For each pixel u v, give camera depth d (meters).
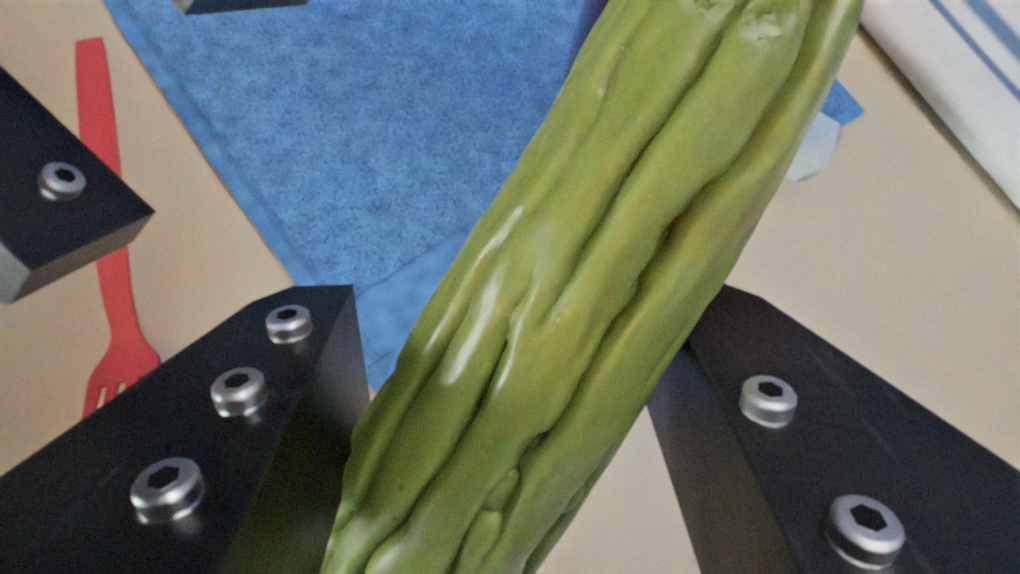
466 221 0.273
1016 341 0.284
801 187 0.298
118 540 0.054
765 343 0.081
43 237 0.090
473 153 0.283
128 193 0.105
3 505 0.057
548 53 0.302
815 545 0.053
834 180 0.301
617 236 0.067
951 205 0.302
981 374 0.278
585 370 0.073
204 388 0.073
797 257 0.287
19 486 0.060
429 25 0.301
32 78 0.279
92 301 0.253
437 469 0.079
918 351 0.279
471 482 0.076
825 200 0.297
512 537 0.079
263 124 0.278
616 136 0.065
